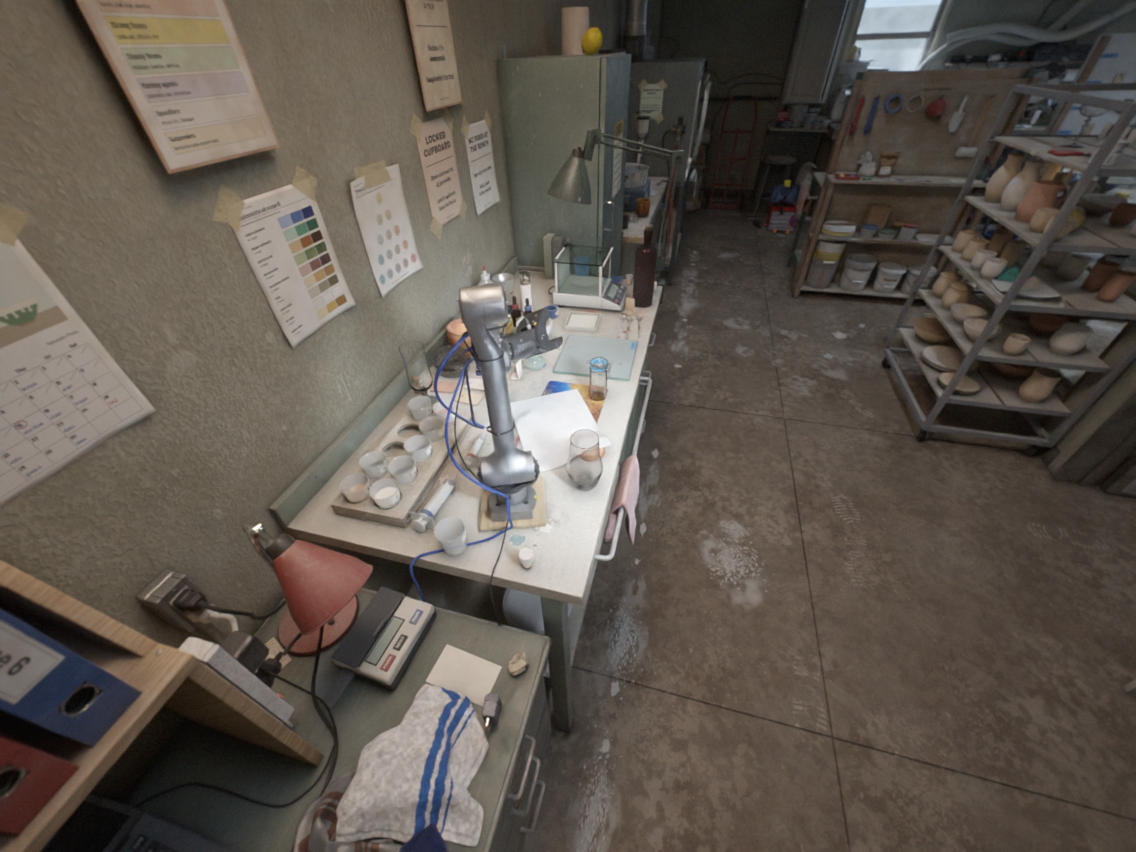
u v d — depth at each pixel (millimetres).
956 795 1298
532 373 1423
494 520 965
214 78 704
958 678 1532
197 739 814
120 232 638
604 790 1330
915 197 3321
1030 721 1432
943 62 4925
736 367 3018
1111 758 1354
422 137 1271
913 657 1588
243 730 715
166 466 745
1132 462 2008
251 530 749
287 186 882
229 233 788
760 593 1787
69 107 569
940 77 2941
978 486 2173
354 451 1167
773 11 5018
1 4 503
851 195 3415
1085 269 2048
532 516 965
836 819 1266
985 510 2064
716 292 3920
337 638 932
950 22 4730
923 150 3144
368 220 1112
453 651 919
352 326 1116
